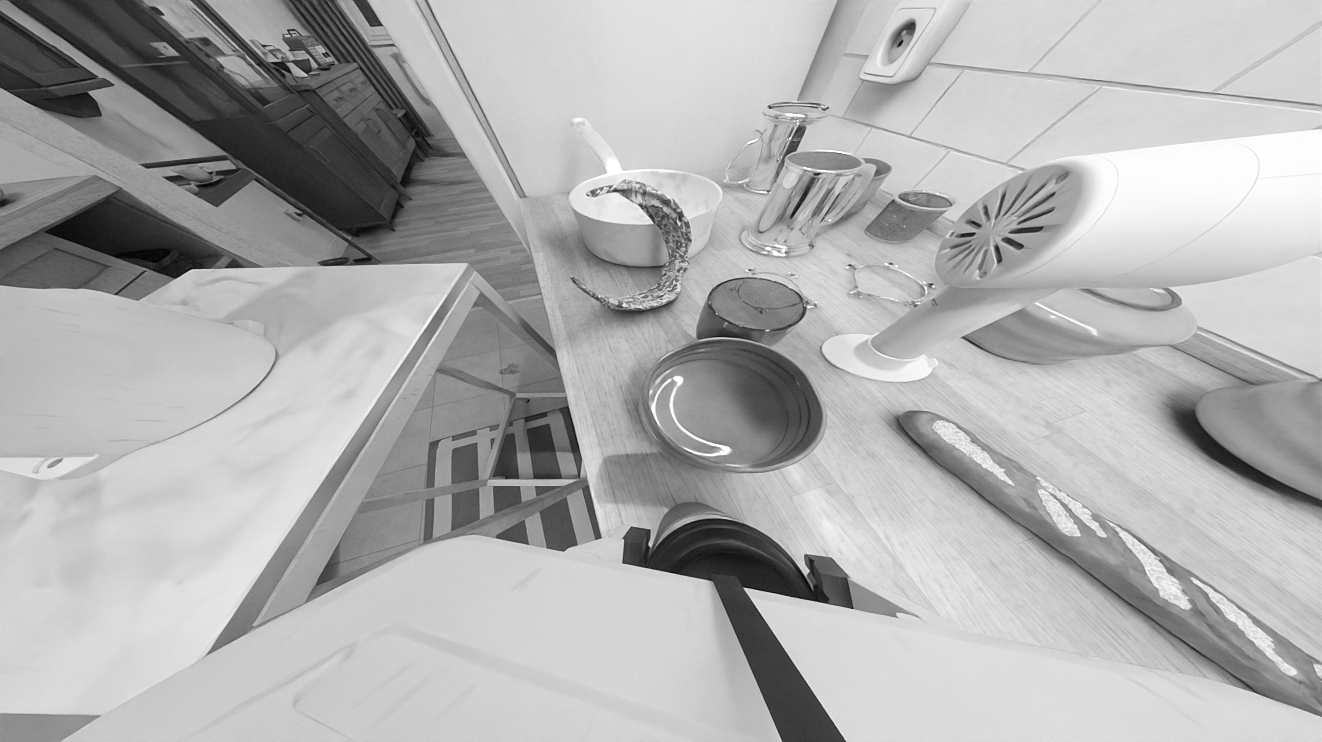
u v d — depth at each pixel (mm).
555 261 364
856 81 397
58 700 118
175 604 136
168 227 770
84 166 627
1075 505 158
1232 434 179
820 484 189
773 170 432
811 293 310
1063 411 215
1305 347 203
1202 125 206
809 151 290
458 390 1201
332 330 253
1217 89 198
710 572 89
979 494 182
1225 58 192
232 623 134
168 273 762
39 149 587
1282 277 202
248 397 210
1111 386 227
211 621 132
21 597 140
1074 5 233
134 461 182
